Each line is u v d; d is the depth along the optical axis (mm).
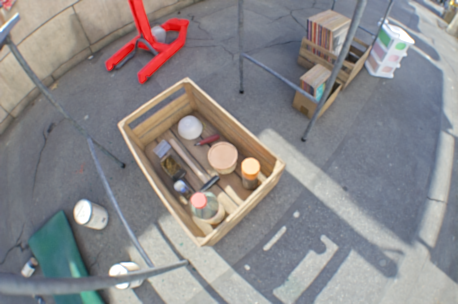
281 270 560
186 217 578
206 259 575
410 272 493
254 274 551
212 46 1313
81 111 939
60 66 1119
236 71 1151
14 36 602
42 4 692
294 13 1734
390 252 565
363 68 1251
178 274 529
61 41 1014
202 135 872
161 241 596
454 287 368
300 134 903
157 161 783
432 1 5273
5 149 685
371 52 1177
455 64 1609
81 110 943
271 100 1021
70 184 668
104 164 757
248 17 1621
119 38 1452
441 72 1401
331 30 927
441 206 652
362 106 1028
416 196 703
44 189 617
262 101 1015
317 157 834
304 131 913
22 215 485
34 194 582
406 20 2197
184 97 845
